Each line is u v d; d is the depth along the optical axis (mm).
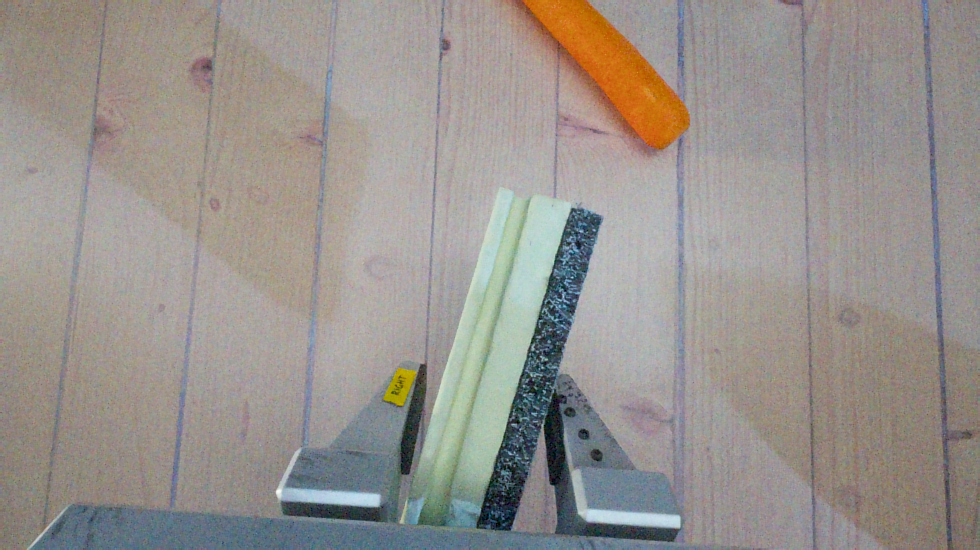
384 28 256
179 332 244
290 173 250
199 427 240
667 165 245
